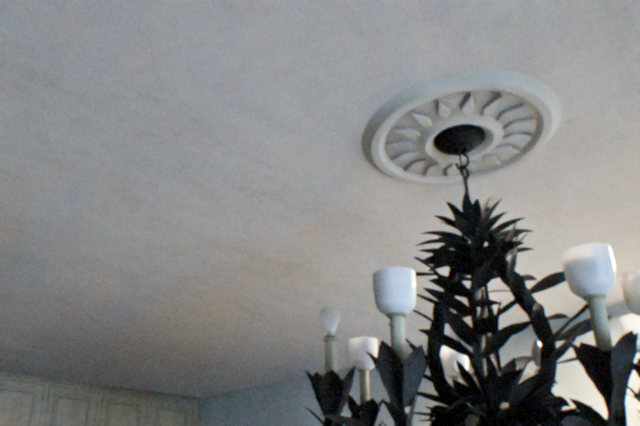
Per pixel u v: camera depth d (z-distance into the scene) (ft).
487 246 3.521
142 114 4.390
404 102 4.041
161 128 4.561
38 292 8.845
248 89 4.062
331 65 3.783
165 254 7.129
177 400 18.971
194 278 7.932
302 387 14.826
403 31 3.451
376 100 4.111
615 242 6.239
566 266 2.762
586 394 8.514
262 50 3.678
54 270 7.850
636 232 5.964
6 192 5.693
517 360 4.078
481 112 4.102
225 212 5.955
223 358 13.021
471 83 3.785
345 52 3.658
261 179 5.278
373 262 7.116
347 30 3.472
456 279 4.078
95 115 4.419
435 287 7.917
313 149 4.766
